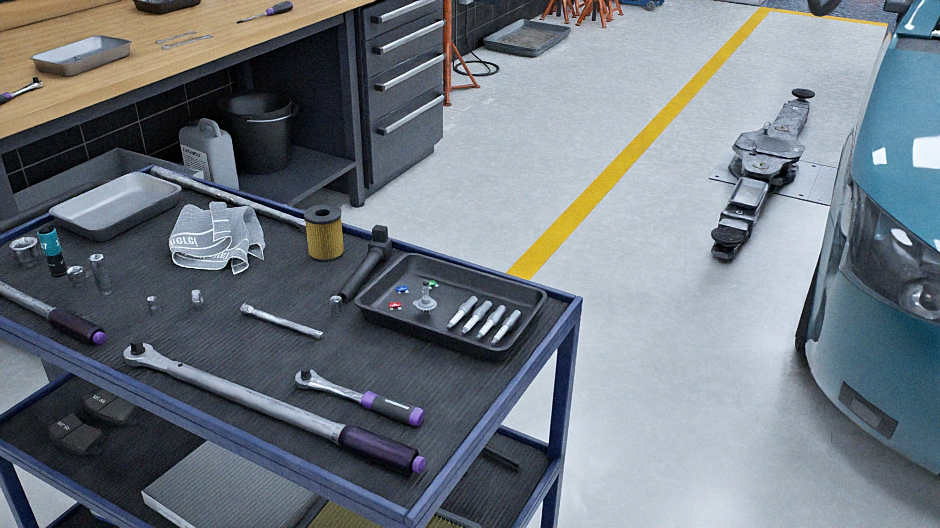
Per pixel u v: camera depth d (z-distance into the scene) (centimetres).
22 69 217.1
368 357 116.0
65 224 144.9
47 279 132.5
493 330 121.4
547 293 130.0
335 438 99.2
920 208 180.4
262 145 307.2
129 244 142.5
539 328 122.6
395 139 345.2
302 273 135.1
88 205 152.2
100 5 275.1
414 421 102.9
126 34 246.5
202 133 288.1
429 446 100.9
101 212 151.7
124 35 245.6
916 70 223.0
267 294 129.6
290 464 97.2
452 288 131.0
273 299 128.4
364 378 112.0
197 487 136.6
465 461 99.6
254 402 104.5
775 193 356.0
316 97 332.0
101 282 127.0
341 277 134.2
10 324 119.8
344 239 145.0
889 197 186.2
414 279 133.2
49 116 195.7
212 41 241.4
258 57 337.9
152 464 143.8
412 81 344.5
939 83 215.0
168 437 149.7
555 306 127.7
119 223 143.7
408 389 110.2
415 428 103.7
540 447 148.2
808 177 370.3
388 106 333.1
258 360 115.1
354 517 129.1
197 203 156.2
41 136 201.2
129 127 302.5
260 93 322.8
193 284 131.8
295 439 101.7
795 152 361.2
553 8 608.6
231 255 134.4
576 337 131.0
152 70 219.2
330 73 322.1
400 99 339.9
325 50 317.8
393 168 350.3
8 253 139.4
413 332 119.4
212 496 134.6
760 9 634.0
